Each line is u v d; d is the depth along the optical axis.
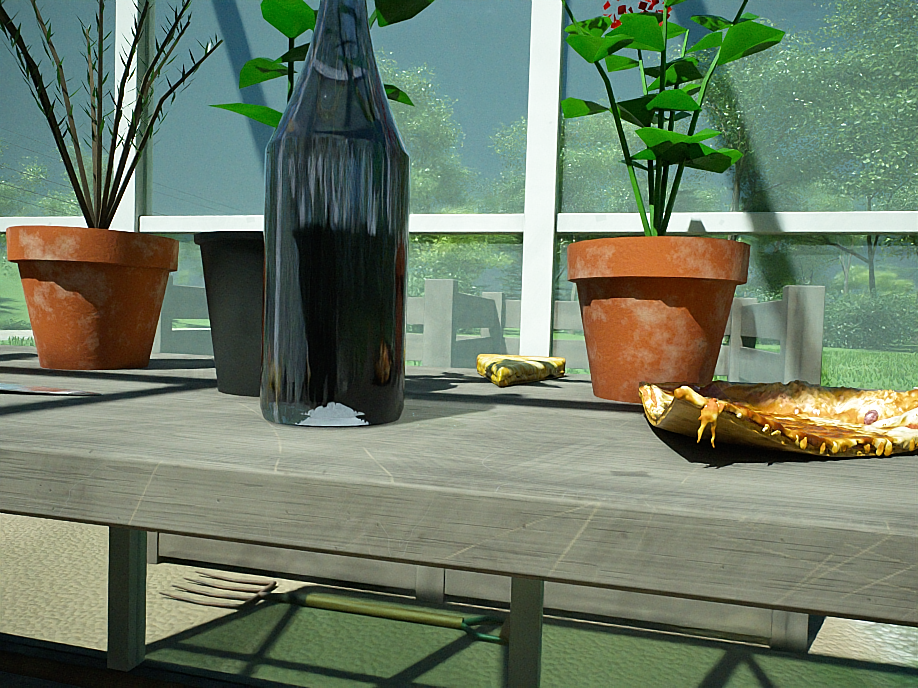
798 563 0.224
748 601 0.229
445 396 0.534
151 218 0.983
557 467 0.288
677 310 0.507
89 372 0.636
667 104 0.554
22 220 1.039
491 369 0.661
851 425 0.379
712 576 0.231
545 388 0.623
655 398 0.435
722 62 0.550
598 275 0.522
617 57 0.620
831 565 0.222
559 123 0.845
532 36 0.835
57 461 0.296
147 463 0.285
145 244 0.664
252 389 0.493
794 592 0.225
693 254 0.492
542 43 0.832
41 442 0.305
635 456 0.317
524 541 0.246
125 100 0.979
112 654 1.011
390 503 0.258
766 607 0.230
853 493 0.258
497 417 0.429
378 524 0.260
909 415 0.363
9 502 0.303
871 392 0.416
